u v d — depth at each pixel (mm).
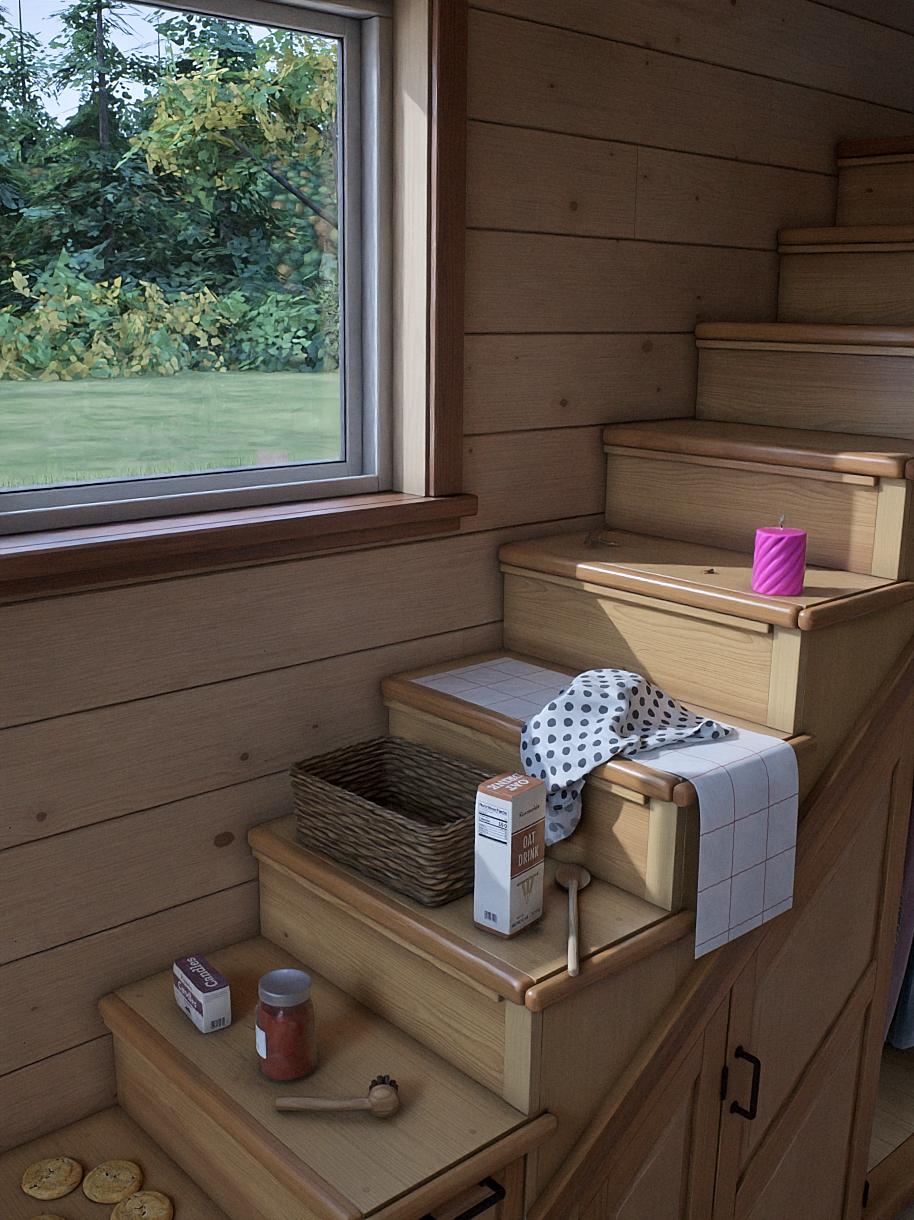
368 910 1641
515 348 2057
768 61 2371
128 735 1699
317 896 1775
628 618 1936
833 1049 2018
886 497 1850
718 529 2096
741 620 1757
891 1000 2252
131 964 1770
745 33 2309
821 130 2529
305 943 1820
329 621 1899
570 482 2209
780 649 1727
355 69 1891
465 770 1813
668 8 2154
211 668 1770
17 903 1631
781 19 2374
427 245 1891
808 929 1884
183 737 1760
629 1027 1595
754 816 1634
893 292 2335
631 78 2124
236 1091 1528
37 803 1624
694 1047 1719
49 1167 1635
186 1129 1625
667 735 1687
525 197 2009
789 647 1716
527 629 2113
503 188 1974
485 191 1950
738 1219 1909
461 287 1929
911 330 2030
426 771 1876
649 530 2211
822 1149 2071
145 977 1791
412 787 1902
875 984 2079
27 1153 1680
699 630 1833
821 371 2190
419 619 2025
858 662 1822
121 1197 1590
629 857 1653
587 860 1715
